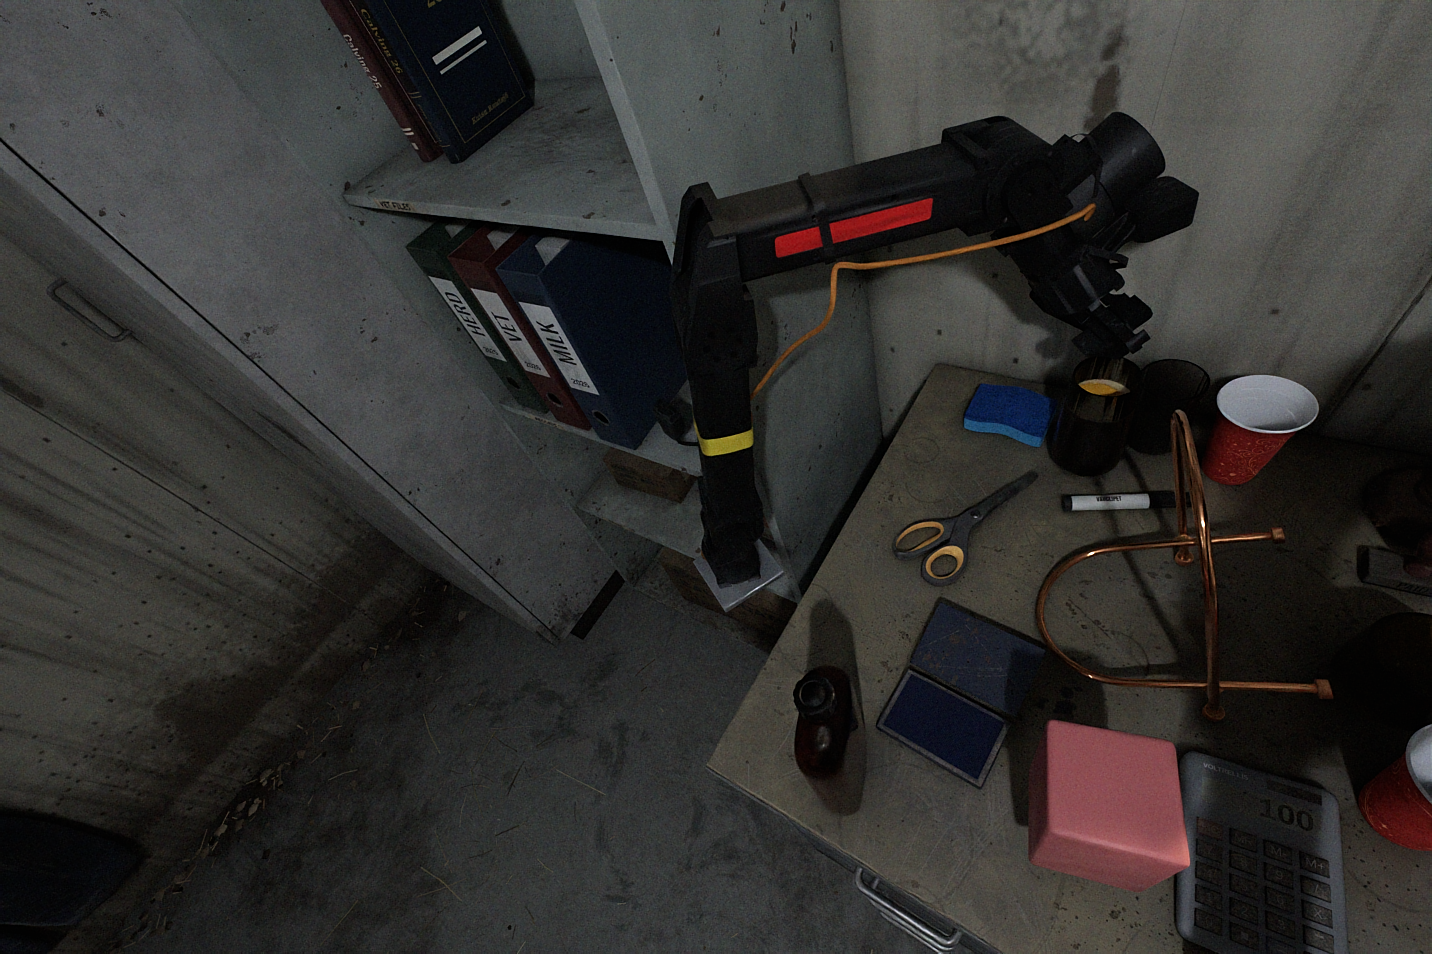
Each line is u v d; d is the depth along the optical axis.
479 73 0.771
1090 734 0.438
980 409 0.827
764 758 0.661
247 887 1.524
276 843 1.572
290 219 0.860
